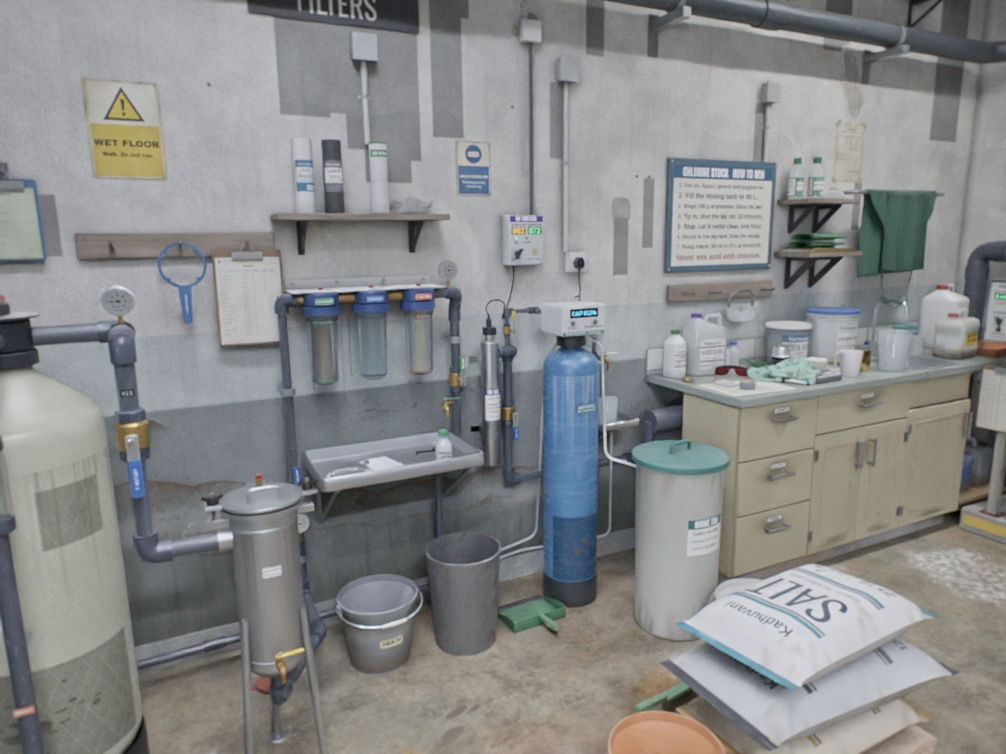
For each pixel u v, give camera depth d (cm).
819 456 305.4
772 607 190.1
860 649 182.2
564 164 290.3
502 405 291.6
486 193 278.6
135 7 215.6
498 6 268.0
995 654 254.6
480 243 281.3
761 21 305.4
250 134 236.3
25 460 161.7
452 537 274.5
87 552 175.3
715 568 264.9
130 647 193.3
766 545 299.7
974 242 417.5
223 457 250.2
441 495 279.9
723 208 333.4
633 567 325.2
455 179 271.9
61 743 175.3
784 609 187.9
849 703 180.7
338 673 248.4
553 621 269.4
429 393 282.3
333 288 253.0
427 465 246.0
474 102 270.1
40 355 219.8
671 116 312.8
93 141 216.4
